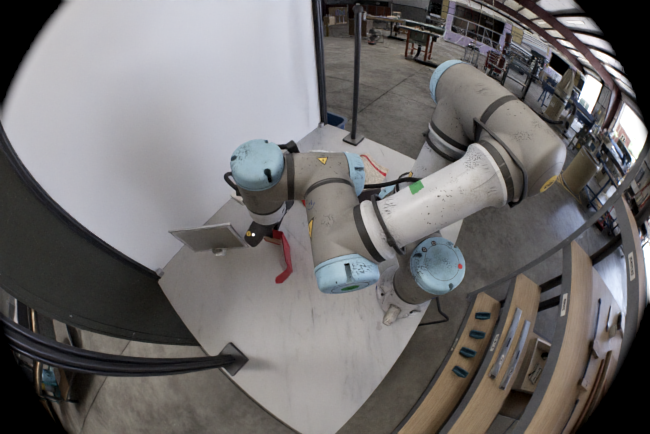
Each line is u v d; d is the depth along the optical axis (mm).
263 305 440
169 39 220
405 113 2366
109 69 159
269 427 772
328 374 350
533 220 1395
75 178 194
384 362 355
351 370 352
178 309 430
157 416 677
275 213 300
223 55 338
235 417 797
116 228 322
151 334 568
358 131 2146
